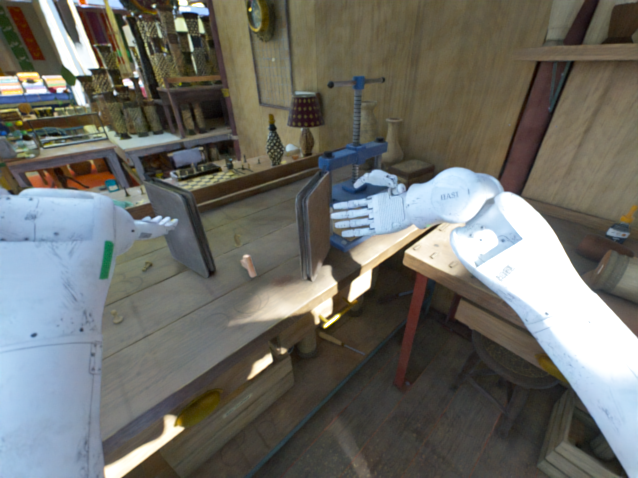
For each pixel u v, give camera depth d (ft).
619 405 0.864
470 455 3.442
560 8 2.428
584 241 2.608
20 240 0.793
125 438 1.472
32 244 0.777
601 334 0.920
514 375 2.968
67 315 0.777
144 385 1.616
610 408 0.882
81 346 0.779
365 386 4.189
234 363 1.840
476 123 3.649
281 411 3.375
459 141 3.894
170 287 2.315
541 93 3.015
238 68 7.282
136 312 2.089
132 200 4.172
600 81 2.707
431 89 3.902
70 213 0.867
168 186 2.180
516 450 3.479
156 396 1.562
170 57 8.225
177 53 7.631
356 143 2.570
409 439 3.596
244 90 7.478
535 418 3.783
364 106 4.153
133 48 9.399
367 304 4.839
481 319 2.564
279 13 5.467
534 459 3.399
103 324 1.997
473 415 3.826
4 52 21.726
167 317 2.044
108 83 7.410
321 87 5.404
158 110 8.903
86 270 0.834
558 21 2.476
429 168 4.023
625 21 2.203
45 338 0.725
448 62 3.616
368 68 4.499
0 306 0.715
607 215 3.047
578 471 2.962
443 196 1.251
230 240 2.909
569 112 2.954
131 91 8.663
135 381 1.637
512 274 1.085
